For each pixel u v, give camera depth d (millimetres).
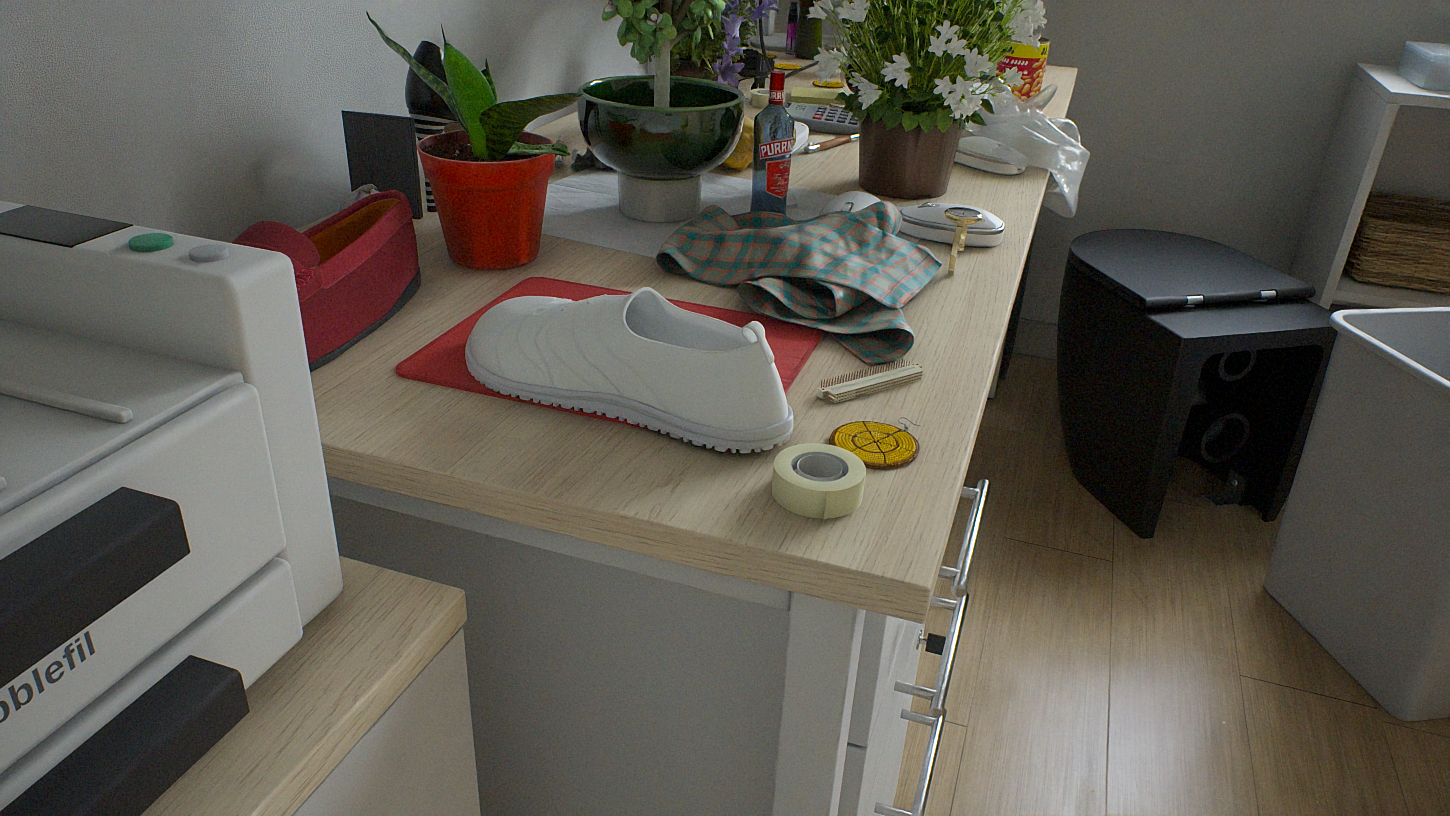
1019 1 1091
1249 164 2264
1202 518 1976
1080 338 1986
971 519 883
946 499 628
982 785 1373
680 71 1352
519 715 842
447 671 581
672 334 720
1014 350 2610
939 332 854
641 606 746
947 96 1081
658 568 638
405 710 545
